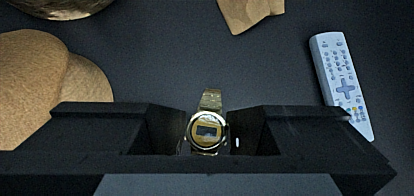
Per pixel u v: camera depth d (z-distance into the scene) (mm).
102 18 262
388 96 299
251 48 283
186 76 263
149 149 51
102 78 236
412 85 308
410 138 290
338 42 278
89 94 201
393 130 289
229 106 263
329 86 264
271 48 288
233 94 267
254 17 266
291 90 279
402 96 302
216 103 132
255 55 282
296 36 297
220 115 127
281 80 280
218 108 129
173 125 86
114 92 247
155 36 267
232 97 266
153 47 264
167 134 73
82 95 190
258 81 275
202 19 281
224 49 277
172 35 271
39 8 226
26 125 143
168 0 280
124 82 251
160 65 261
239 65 276
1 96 134
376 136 284
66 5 229
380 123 288
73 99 180
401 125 293
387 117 292
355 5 323
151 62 260
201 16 282
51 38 180
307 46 296
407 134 291
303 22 303
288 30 297
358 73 299
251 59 280
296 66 287
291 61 288
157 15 273
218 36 280
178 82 260
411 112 299
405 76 310
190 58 268
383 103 295
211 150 119
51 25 252
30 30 181
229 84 269
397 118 294
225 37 281
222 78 269
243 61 278
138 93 250
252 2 259
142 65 258
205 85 264
